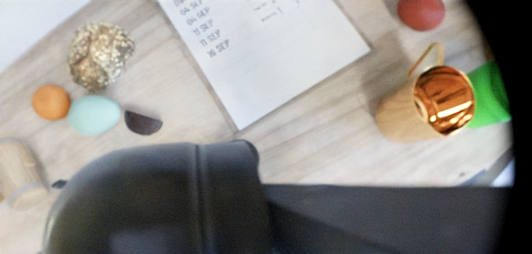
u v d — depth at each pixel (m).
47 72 0.427
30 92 0.432
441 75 0.251
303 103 0.347
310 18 0.345
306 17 0.346
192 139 0.373
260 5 0.359
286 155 0.348
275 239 0.057
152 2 0.395
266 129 0.355
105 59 0.373
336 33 0.338
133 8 0.401
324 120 0.341
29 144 0.427
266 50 0.354
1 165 0.361
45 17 0.406
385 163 0.325
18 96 0.437
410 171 0.318
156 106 0.385
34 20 0.399
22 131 0.431
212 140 0.368
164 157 0.055
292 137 0.348
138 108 0.391
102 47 0.369
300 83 0.344
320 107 0.343
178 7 0.381
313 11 0.345
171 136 0.379
